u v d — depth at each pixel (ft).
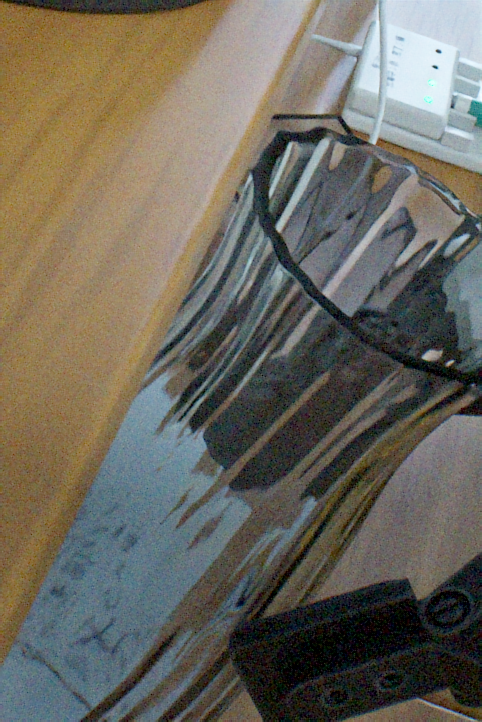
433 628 1.102
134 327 0.656
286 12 0.905
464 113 3.077
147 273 0.687
